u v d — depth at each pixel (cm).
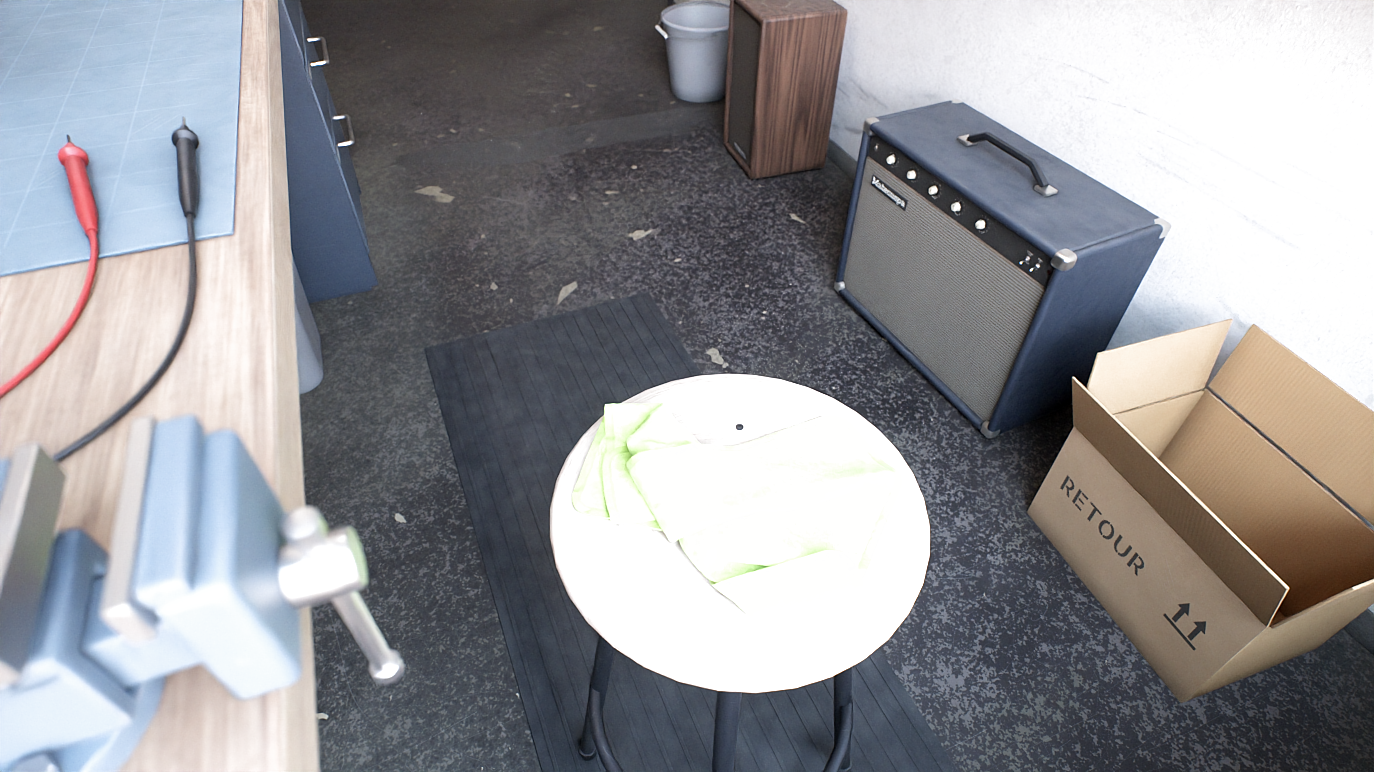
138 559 19.4
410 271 193.2
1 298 40.0
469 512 139.6
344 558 24.4
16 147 51.3
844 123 225.9
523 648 120.7
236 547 21.0
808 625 57.0
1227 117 122.0
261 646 21.8
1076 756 110.3
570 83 276.9
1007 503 142.8
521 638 121.9
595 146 242.2
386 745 110.2
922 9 181.8
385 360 169.2
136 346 37.4
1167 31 127.6
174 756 23.7
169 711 24.7
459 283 189.8
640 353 171.3
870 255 171.3
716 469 65.2
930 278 154.9
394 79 277.6
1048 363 142.1
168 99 56.8
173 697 25.0
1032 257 129.7
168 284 41.0
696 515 61.0
